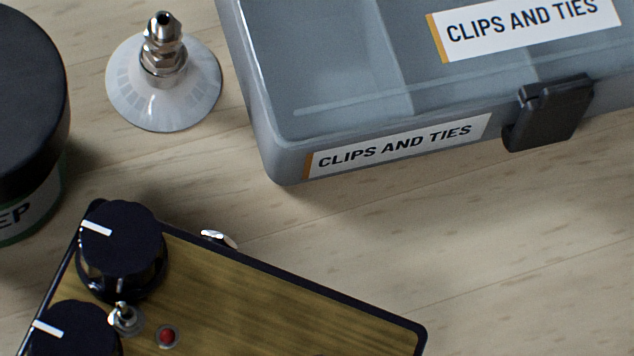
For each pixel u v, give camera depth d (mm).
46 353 399
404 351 432
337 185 500
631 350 486
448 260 493
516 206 505
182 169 496
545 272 495
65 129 440
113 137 498
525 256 497
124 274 412
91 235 417
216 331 427
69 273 430
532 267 495
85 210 485
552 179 512
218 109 508
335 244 490
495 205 504
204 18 524
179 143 500
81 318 405
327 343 430
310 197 497
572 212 507
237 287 434
